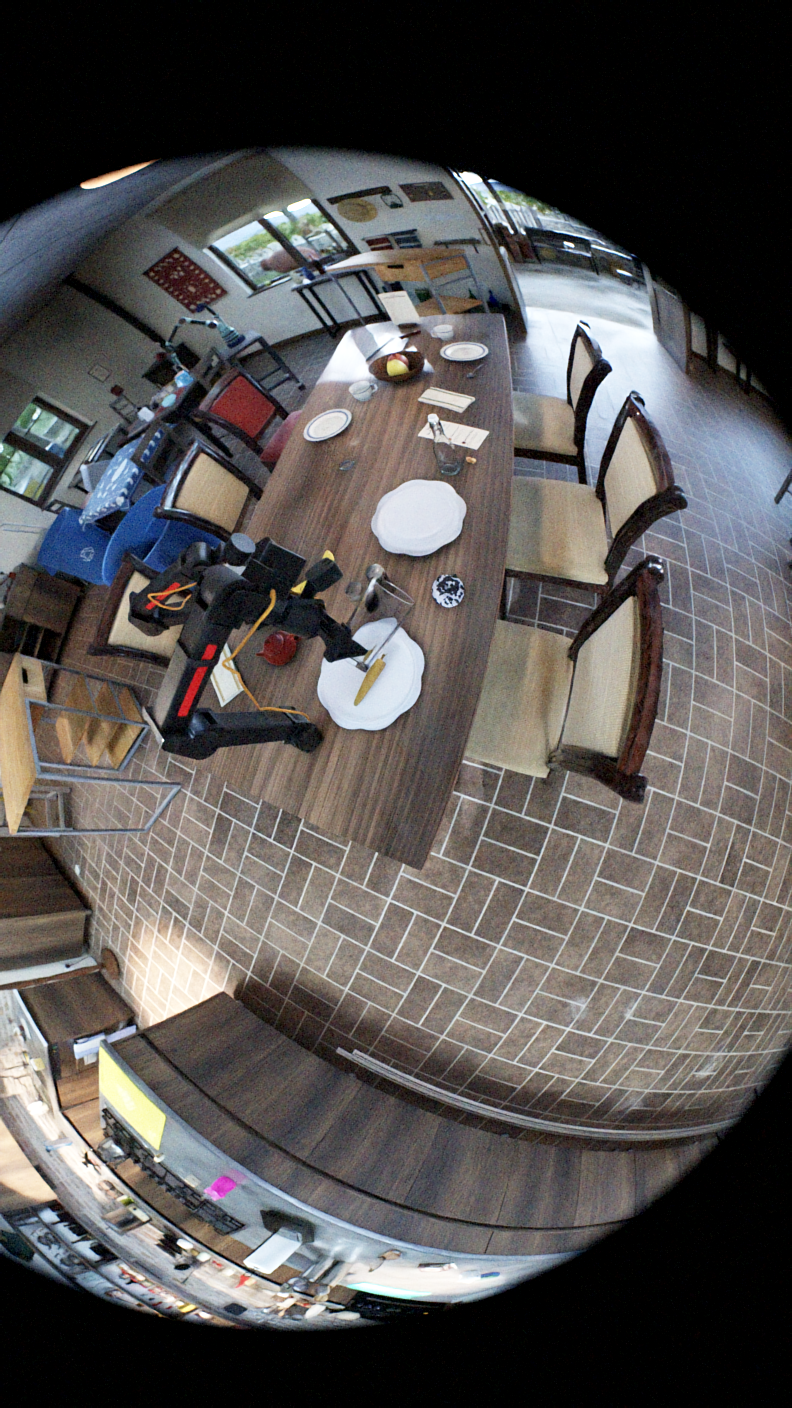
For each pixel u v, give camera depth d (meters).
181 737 0.547
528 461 1.280
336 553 0.939
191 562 0.717
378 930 1.460
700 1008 0.495
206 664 0.498
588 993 0.899
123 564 1.296
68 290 1.260
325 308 1.916
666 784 0.890
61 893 2.626
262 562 0.474
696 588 0.802
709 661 0.781
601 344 0.782
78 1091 1.798
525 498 0.898
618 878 0.955
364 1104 1.077
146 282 1.494
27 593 2.997
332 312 2.001
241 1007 1.635
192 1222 0.875
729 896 0.586
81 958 2.602
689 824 0.798
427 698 0.764
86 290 1.295
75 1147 1.460
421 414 0.836
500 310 1.179
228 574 0.440
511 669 0.911
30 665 1.895
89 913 2.667
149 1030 1.261
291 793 0.915
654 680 0.385
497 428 0.698
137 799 2.460
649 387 0.670
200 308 1.208
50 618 3.314
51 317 1.559
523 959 1.103
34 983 1.847
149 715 0.549
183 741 0.551
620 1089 0.588
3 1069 1.576
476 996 1.167
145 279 1.438
